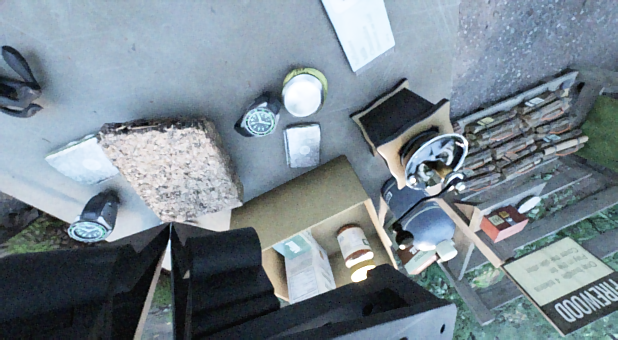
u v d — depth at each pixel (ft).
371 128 1.133
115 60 0.827
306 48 0.992
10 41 0.721
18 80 0.783
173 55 0.868
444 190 0.894
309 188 1.323
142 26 0.791
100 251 0.168
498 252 3.202
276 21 0.898
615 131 5.583
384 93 1.232
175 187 0.959
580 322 2.462
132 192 1.174
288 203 1.296
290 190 1.371
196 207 1.038
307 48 0.994
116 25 0.770
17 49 0.737
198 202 1.023
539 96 5.772
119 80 0.867
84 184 1.026
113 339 0.220
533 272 2.906
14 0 0.673
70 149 0.918
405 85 1.205
